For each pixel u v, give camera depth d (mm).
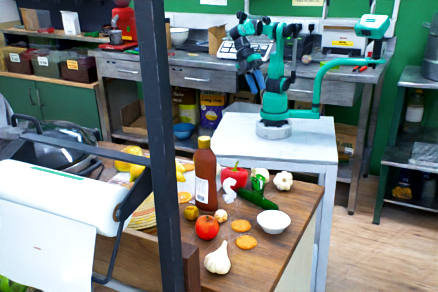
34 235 752
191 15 3142
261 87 1278
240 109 3014
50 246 739
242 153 1560
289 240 1087
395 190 2517
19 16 4012
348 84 2281
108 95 3399
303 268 1318
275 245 1070
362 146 2408
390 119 2861
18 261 782
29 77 3493
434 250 2318
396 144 2537
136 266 948
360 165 2474
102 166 1493
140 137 3200
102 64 2995
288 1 2851
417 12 2554
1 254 802
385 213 2635
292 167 1530
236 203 1250
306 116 1677
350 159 2774
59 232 725
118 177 1415
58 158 1329
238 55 1285
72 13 3576
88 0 3565
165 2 3266
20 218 762
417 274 2155
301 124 1802
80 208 696
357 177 2496
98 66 3051
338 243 2379
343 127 2849
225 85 2617
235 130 1762
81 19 3679
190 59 2680
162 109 666
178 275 822
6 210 774
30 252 762
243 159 1558
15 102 3714
